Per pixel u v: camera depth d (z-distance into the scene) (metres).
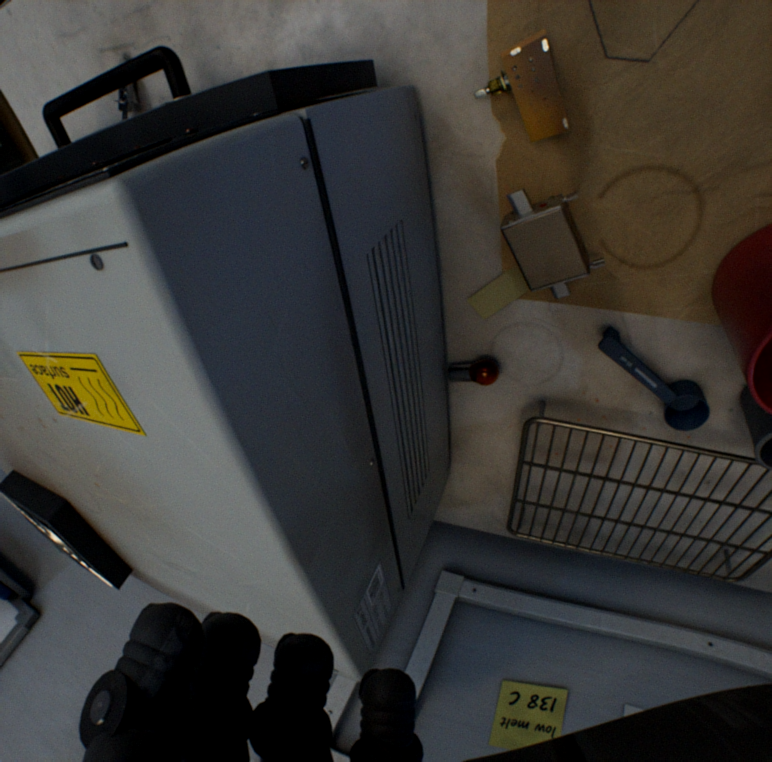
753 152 0.187
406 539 0.362
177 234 0.107
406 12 0.209
